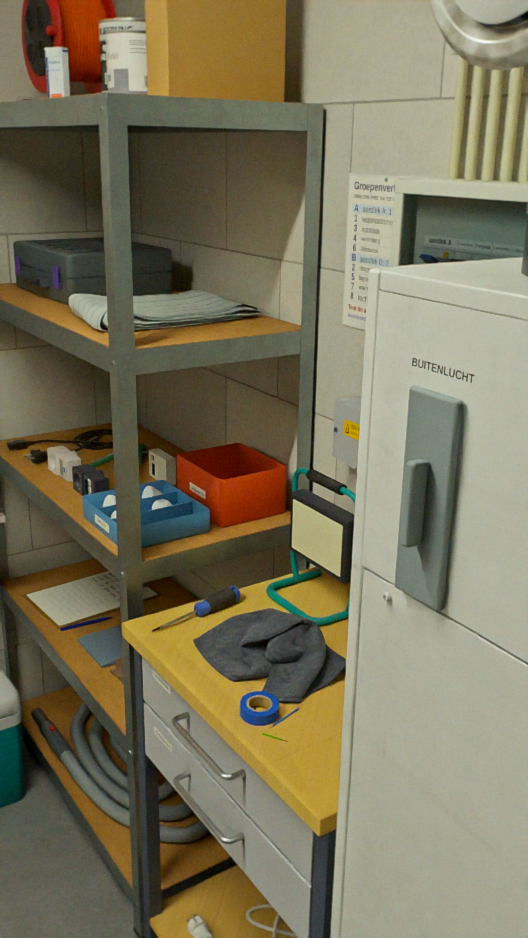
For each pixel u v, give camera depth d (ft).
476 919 2.742
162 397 8.049
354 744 3.134
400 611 2.782
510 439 2.279
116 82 5.371
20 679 8.912
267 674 4.890
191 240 7.107
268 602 5.735
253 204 6.288
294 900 4.357
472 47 2.067
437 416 2.441
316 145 5.460
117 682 6.814
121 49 5.289
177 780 5.090
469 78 4.486
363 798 3.148
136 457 5.413
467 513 2.458
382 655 2.902
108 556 5.846
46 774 8.461
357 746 3.120
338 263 5.616
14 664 8.724
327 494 6.168
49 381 8.135
